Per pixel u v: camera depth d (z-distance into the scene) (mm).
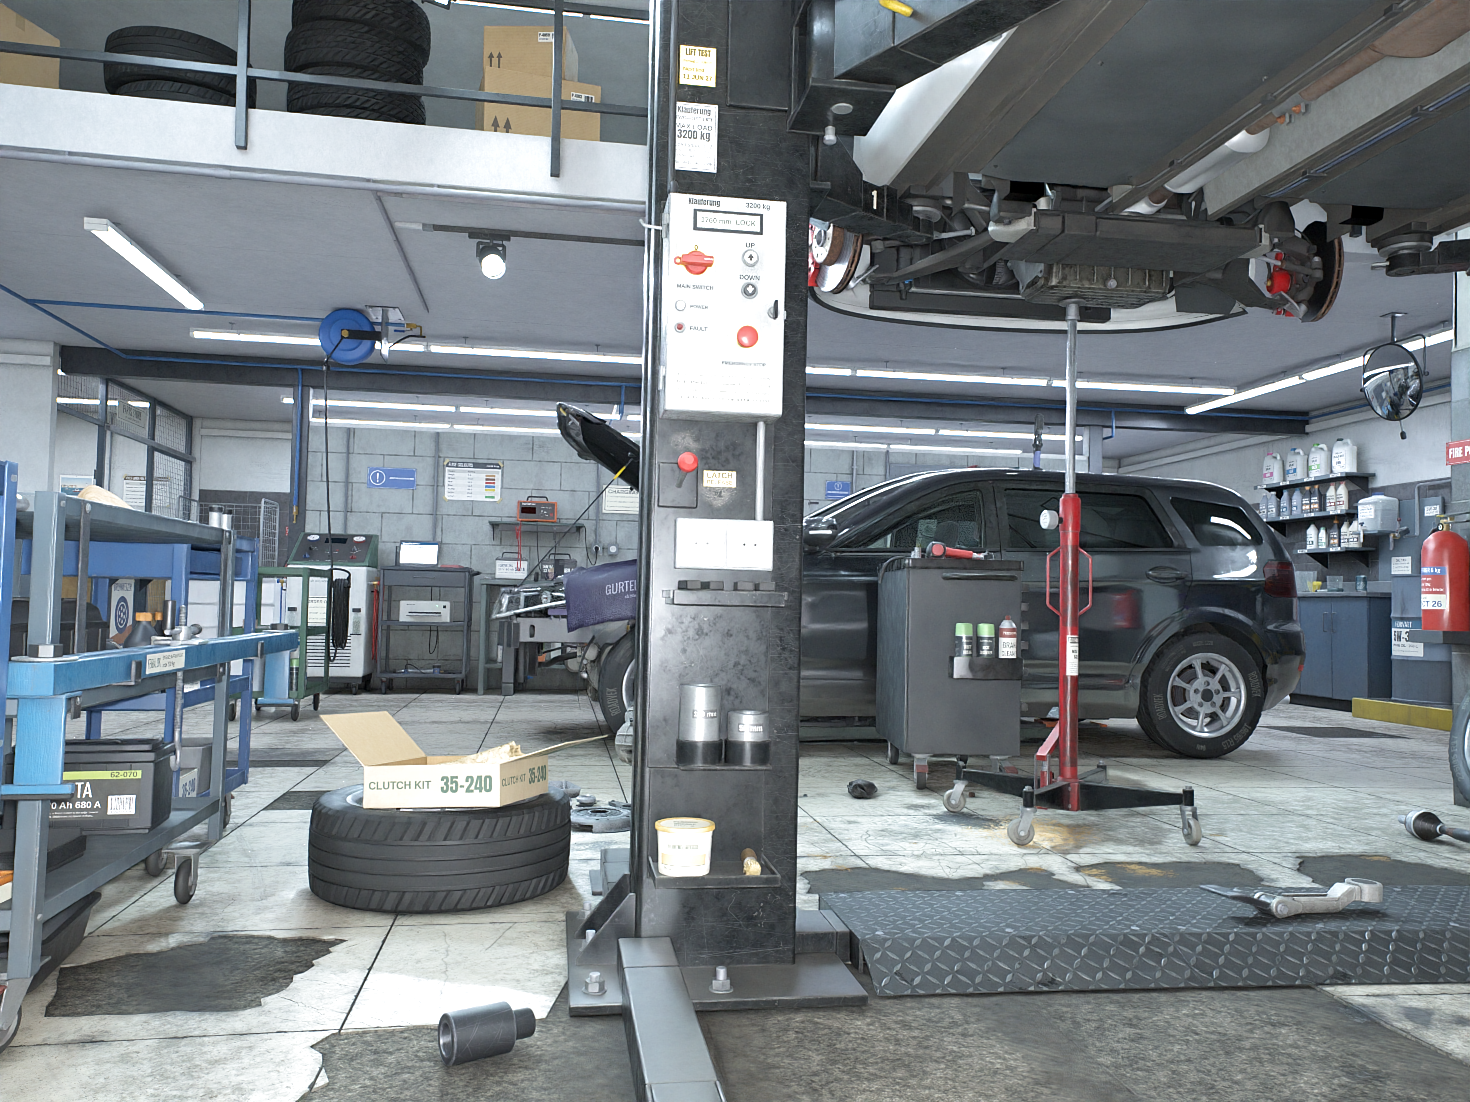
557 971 2210
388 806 2646
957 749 4484
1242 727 5666
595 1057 1813
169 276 6291
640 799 2187
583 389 9131
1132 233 3199
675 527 2162
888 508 5522
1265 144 2786
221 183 5074
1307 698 9159
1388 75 2454
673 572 2178
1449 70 2311
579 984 2078
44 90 4759
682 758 2080
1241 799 4459
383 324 7182
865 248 4395
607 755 5272
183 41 5143
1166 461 12383
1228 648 5669
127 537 2485
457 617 8924
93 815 2436
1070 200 3729
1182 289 4128
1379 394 6896
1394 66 2435
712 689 2087
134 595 10365
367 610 8279
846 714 5394
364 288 6722
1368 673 8425
